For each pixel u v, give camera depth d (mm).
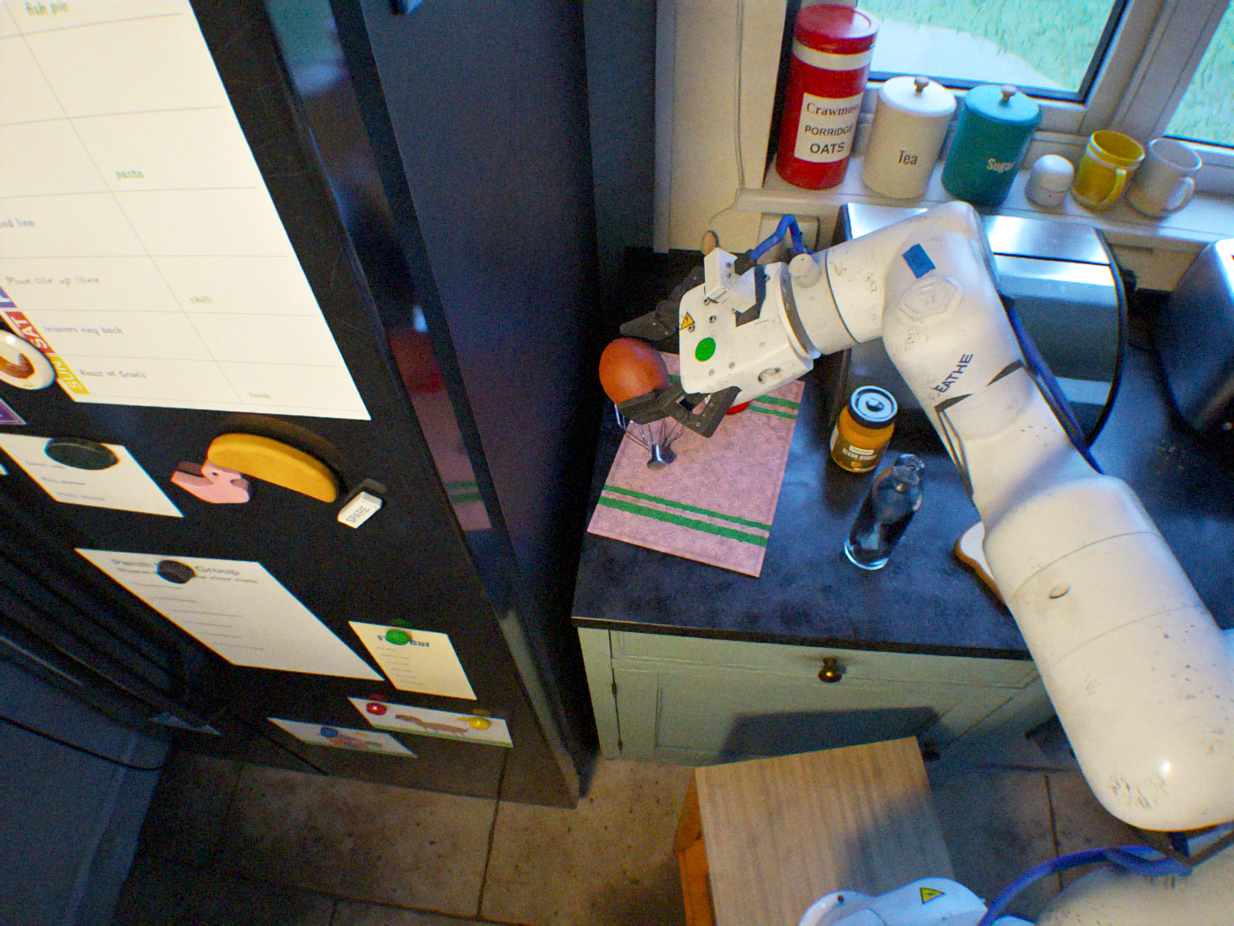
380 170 371
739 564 898
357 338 369
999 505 455
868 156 1058
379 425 430
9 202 308
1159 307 1149
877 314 505
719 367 568
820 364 1085
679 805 1579
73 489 545
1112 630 307
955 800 1560
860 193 1076
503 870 1509
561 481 988
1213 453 978
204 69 251
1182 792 270
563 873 1504
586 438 1215
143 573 673
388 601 653
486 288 556
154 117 269
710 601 876
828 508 944
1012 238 968
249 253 326
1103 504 338
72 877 1346
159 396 428
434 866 1514
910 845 847
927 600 867
